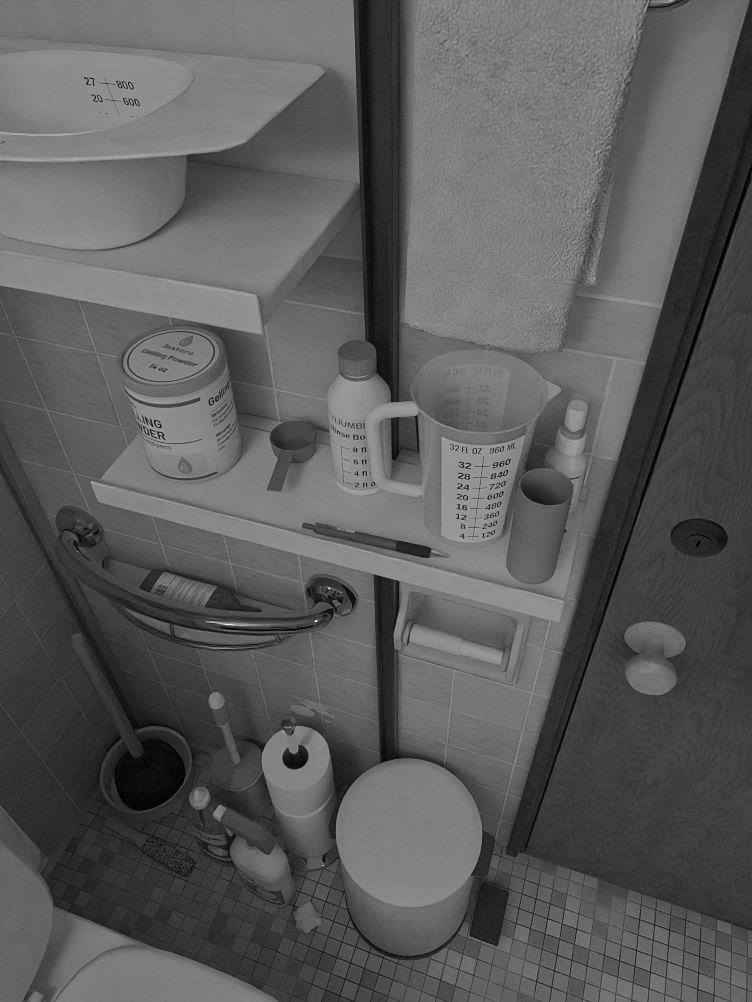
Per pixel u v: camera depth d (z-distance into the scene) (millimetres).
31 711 1264
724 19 461
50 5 596
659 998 1255
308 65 540
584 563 823
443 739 1211
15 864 843
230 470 774
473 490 629
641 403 646
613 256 584
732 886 1229
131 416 909
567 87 451
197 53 583
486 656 960
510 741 1145
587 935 1322
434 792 1181
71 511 1091
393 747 1250
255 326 497
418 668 1088
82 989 925
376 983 1279
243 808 1431
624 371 644
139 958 947
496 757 1194
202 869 1411
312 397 788
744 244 542
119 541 1122
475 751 1203
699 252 543
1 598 1132
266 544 727
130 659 1404
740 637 822
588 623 871
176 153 439
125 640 1354
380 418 628
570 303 558
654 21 473
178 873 1396
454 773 1282
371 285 660
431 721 1183
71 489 1067
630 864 1298
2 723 1200
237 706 1390
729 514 712
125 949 958
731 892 1245
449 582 673
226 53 576
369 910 1166
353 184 607
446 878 1100
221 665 1295
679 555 769
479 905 1317
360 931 1309
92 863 1423
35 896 887
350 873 1119
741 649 834
